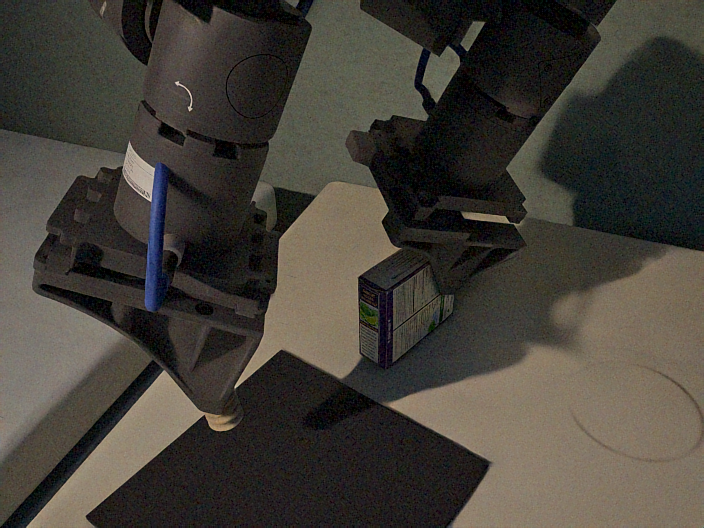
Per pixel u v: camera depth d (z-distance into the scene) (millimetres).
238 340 317
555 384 457
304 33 246
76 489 394
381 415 432
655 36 590
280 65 245
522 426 428
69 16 836
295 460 404
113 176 310
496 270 565
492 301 532
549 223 625
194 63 236
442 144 376
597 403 443
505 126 358
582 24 330
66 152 805
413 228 366
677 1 568
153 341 314
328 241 605
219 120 247
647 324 507
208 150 253
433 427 428
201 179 259
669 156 644
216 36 231
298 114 784
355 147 417
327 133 784
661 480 394
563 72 338
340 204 658
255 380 459
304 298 538
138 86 856
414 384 459
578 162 683
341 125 770
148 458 411
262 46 235
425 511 375
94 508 379
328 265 575
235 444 415
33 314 557
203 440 417
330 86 746
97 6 294
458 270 451
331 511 375
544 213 732
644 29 590
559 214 725
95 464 408
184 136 260
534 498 385
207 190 263
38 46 885
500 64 340
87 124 932
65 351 520
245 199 281
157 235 244
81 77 886
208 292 278
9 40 899
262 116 255
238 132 253
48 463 486
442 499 381
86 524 375
